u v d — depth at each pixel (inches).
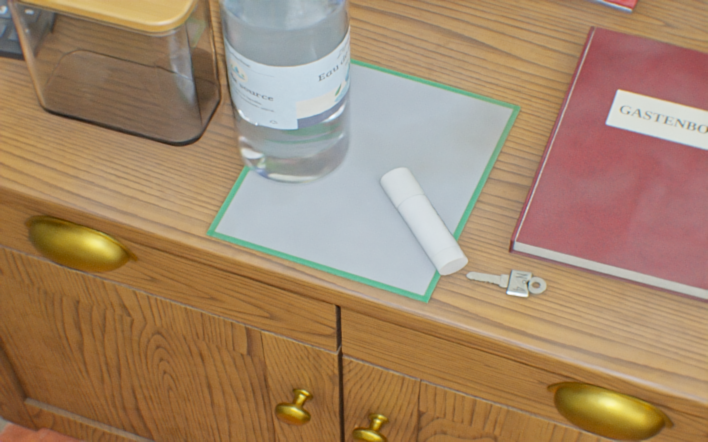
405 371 56.17
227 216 50.92
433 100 53.24
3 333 68.63
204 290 56.14
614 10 55.36
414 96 53.33
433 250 49.32
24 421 80.71
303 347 57.47
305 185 51.52
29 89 53.65
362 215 50.93
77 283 59.78
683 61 53.12
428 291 49.51
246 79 46.51
